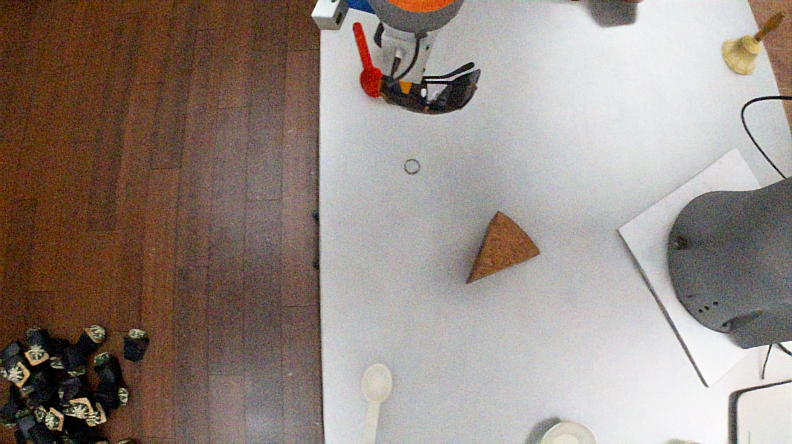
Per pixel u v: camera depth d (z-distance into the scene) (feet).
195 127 5.768
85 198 5.567
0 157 5.720
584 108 2.762
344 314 2.495
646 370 2.405
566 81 2.803
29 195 5.584
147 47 6.062
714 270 2.204
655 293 2.480
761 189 2.060
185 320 5.222
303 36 6.052
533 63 2.831
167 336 5.178
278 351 5.146
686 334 2.416
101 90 5.921
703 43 2.885
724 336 2.407
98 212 5.523
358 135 2.724
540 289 2.517
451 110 2.148
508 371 2.420
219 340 5.172
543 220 2.605
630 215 2.608
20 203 5.560
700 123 2.743
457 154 2.695
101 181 5.617
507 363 2.430
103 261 5.380
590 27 2.898
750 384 2.366
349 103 2.771
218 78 5.924
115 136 5.758
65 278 5.330
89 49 6.085
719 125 2.741
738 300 2.141
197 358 5.123
